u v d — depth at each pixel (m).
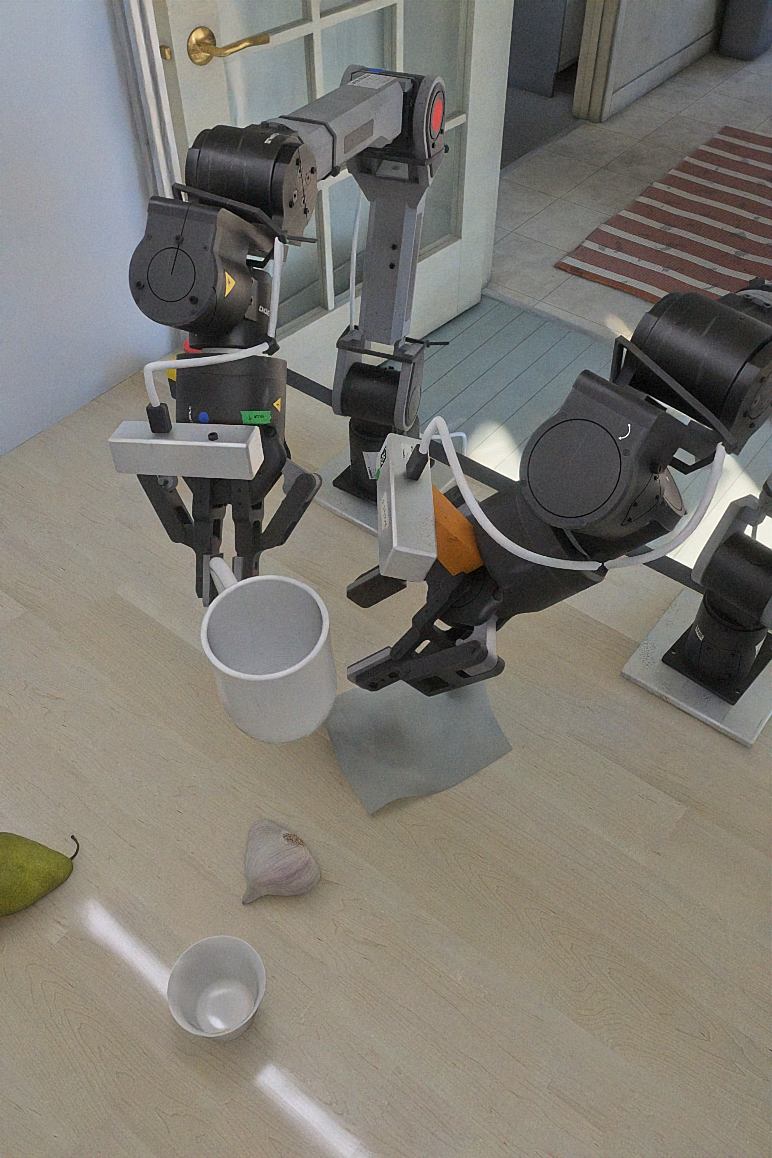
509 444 2.479
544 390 2.635
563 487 0.465
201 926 0.769
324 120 0.692
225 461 0.576
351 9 1.994
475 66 2.361
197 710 0.910
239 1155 0.661
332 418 1.210
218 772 0.865
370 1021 0.720
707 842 0.819
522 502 0.535
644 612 0.994
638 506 0.469
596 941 0.761
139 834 0.823
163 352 1.297
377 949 0.757
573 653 0.957
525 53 3.954
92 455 1.161
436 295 2.734
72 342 1.166
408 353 0.974
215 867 0.803
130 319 1.223
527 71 3.995
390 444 0.548
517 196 3.406
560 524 0.465
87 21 0.990
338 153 0.701
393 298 0.951
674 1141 0.667
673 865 0.805
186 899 0.784
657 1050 0.707
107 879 0.796
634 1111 0.679
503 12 2.404
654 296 2.942
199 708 0.912
